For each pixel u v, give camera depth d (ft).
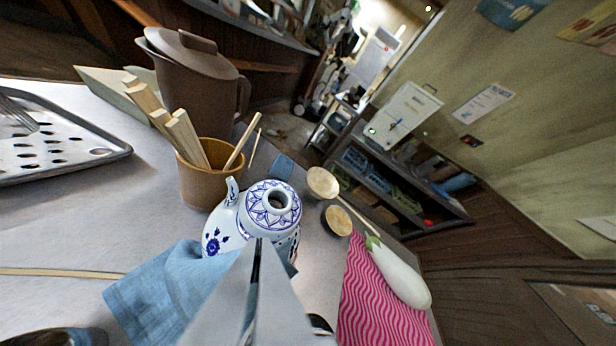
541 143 4.483
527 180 4.455
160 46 0.765
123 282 0.692
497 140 4.676
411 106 4.069
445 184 5.112
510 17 3.755
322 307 0.980
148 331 0.669
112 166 0.953
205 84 0.851
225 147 0.955
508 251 3.821
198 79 0.827
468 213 4.678
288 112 9.212
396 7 13.790
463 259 4.250
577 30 3.671
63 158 0.886
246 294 0.215
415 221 5.190
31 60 4.336
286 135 7.483
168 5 3.726
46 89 1.096
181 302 0.560
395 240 1.732
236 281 0.241
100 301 0.683
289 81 8.894
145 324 0.671
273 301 0.205
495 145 4.741
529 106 4.226
